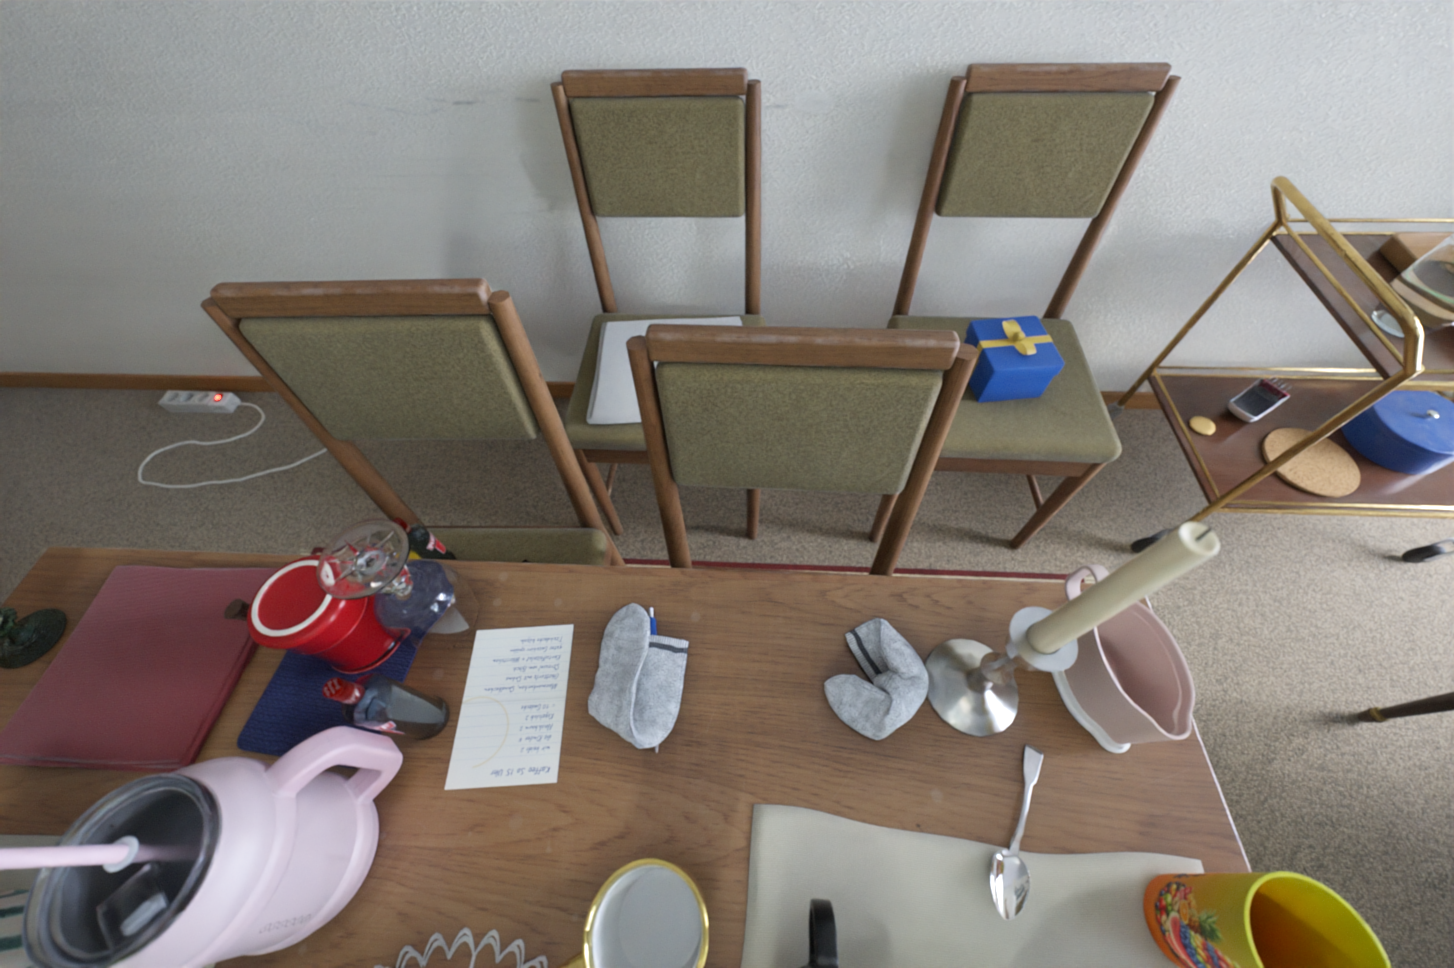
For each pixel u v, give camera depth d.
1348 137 1.036
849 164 1.126
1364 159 1.067
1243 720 1.206
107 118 1.125
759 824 0.492
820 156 1.115
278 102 1.082
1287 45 0.924
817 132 1.077
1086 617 0.347
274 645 0.482
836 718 0.539
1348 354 1.480
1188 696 0.460
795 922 0.454
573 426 1.121
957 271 1.326
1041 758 0.511
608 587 0.622
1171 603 1.354
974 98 0.950
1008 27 0.923
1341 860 1.066
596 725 0.542
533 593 0.620
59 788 0.526
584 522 0.988
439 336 0.670
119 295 1.529
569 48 0.980
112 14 0.973
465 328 0.662
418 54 1.000
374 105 1.078
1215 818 0.485
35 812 0.516
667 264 1.351
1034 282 1.340
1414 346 0.809
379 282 0.642
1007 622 0.586
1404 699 1.219
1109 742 0.512
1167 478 1.551
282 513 1.578
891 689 0.512
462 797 0.512
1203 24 0.906
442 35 0.974
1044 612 0.422
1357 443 1.298
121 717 0.548
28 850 0.299
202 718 0.547
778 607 0.603
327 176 1.205
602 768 0.521
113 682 0.568
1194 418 1.362
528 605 0.613
